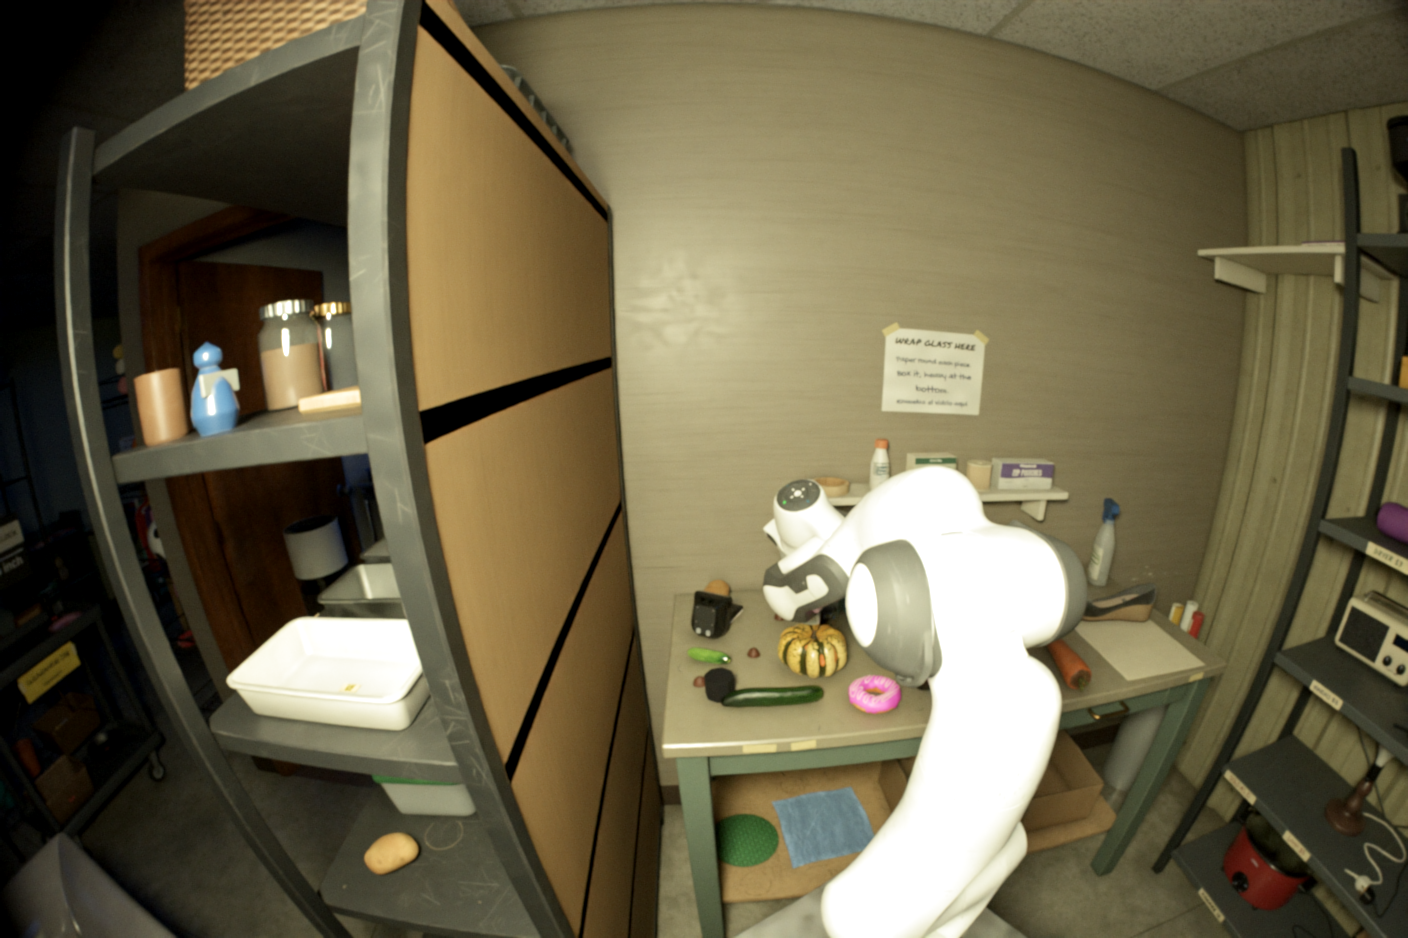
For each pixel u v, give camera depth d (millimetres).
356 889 586
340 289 2204
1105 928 1166
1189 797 1573
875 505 539
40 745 1177
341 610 631
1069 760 1531
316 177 471
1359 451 991
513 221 515
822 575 638
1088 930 1175
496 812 443
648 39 999
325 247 2014
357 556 2344
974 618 393
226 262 1378
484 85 380
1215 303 1346
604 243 1049
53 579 1924
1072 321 1340
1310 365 1134
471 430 446
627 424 1334
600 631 982
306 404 415
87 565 2169
